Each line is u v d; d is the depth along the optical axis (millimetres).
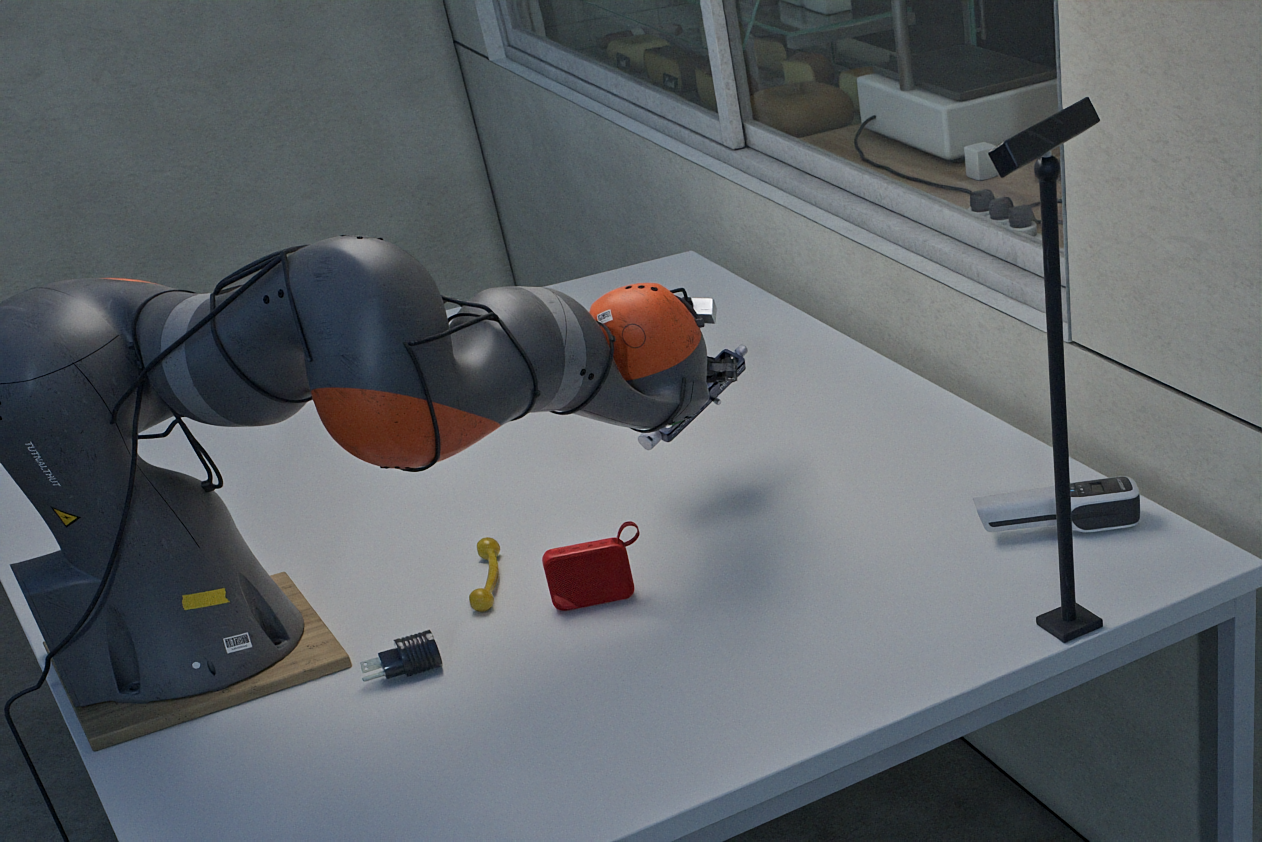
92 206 4094
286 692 2047
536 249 4422
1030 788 3063
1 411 1834
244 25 4111
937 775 3141
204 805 1860
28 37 3909
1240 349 2119
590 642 2100
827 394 2721
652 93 3527
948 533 2285
